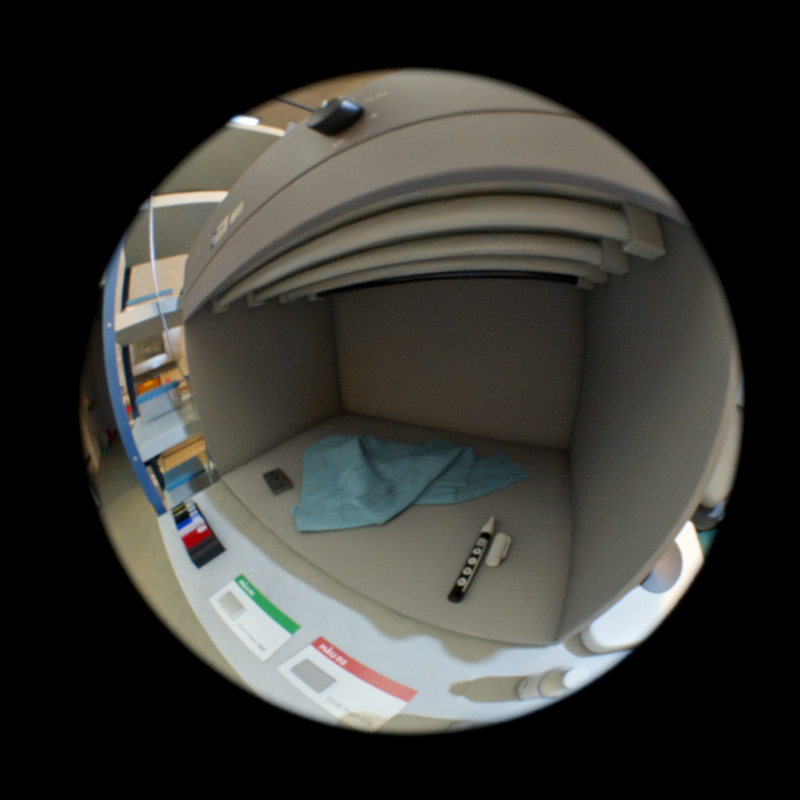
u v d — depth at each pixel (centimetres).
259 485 37.3
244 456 43.6
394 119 5.1
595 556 13.9
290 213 9.5
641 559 6.5
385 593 20.4
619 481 14.7
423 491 36.9
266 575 22.0
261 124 48.8
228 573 20.0
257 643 11.3
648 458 10.2
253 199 10.7
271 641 12.4
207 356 33.8
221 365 37.0
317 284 40.3
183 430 33.6
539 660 10.0
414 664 12.7
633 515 10.1
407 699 8.0
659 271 7.3
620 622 8.2
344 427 60.5
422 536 28.6
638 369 13.6
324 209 8.5
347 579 21.9
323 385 63.2
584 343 36.9
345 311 60.1
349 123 5.5
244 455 43.6
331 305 60.9
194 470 49.3
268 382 48.0
